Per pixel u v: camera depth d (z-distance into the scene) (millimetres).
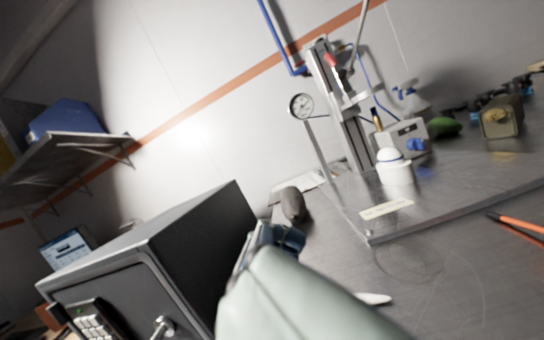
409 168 240
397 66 556
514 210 137
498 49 502
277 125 656
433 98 562
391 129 318
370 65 566
